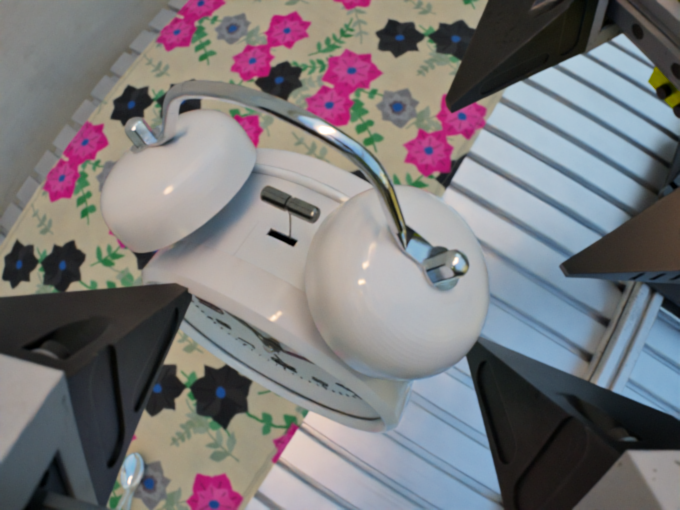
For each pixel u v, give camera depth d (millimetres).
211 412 399
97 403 61
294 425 392
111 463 69
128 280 436
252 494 379
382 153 448
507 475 85
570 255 420
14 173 578
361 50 480
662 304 391
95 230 452
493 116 451
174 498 382
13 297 70
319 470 381
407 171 442
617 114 442
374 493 373
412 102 460
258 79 481
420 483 372
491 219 425
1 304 65
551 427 75
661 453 56
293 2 505
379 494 372
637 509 50
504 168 436
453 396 389
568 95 451
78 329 67
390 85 467
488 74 133
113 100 491
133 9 608
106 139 479
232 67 488
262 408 397
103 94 496
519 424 86
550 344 392
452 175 437
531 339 395
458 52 471
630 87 449
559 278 406
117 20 594
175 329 102
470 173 437
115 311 77
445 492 369
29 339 56
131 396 75
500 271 412
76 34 544
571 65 460
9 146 545
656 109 441
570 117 445
